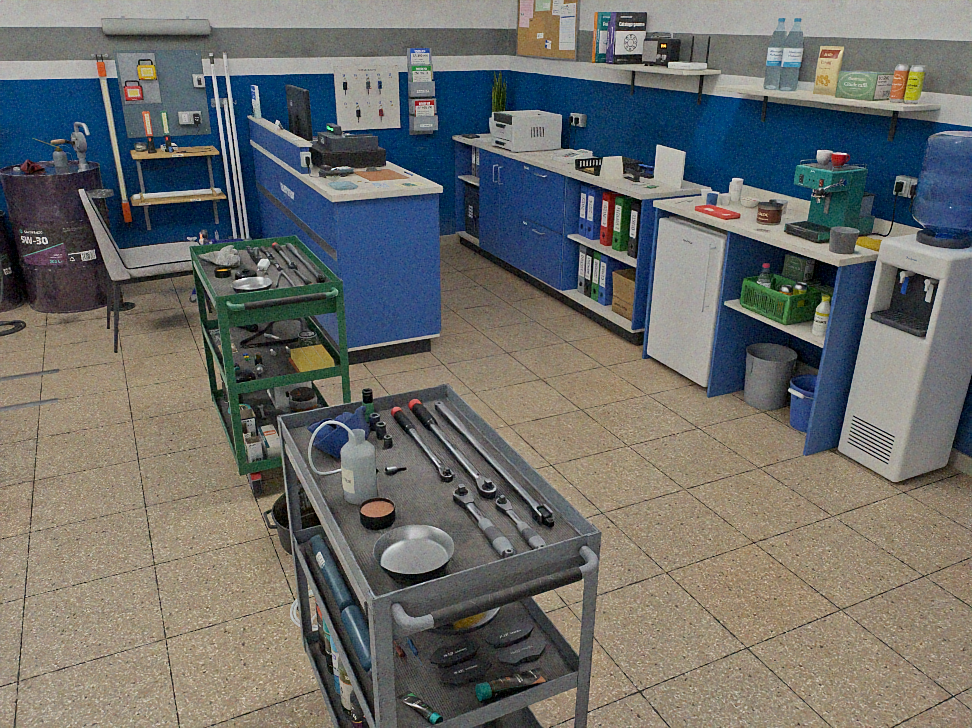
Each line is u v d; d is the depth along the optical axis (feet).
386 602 4.438
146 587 8.748
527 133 18.321
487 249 20.291
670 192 14.355
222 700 7.308
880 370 10.647
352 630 5.760
